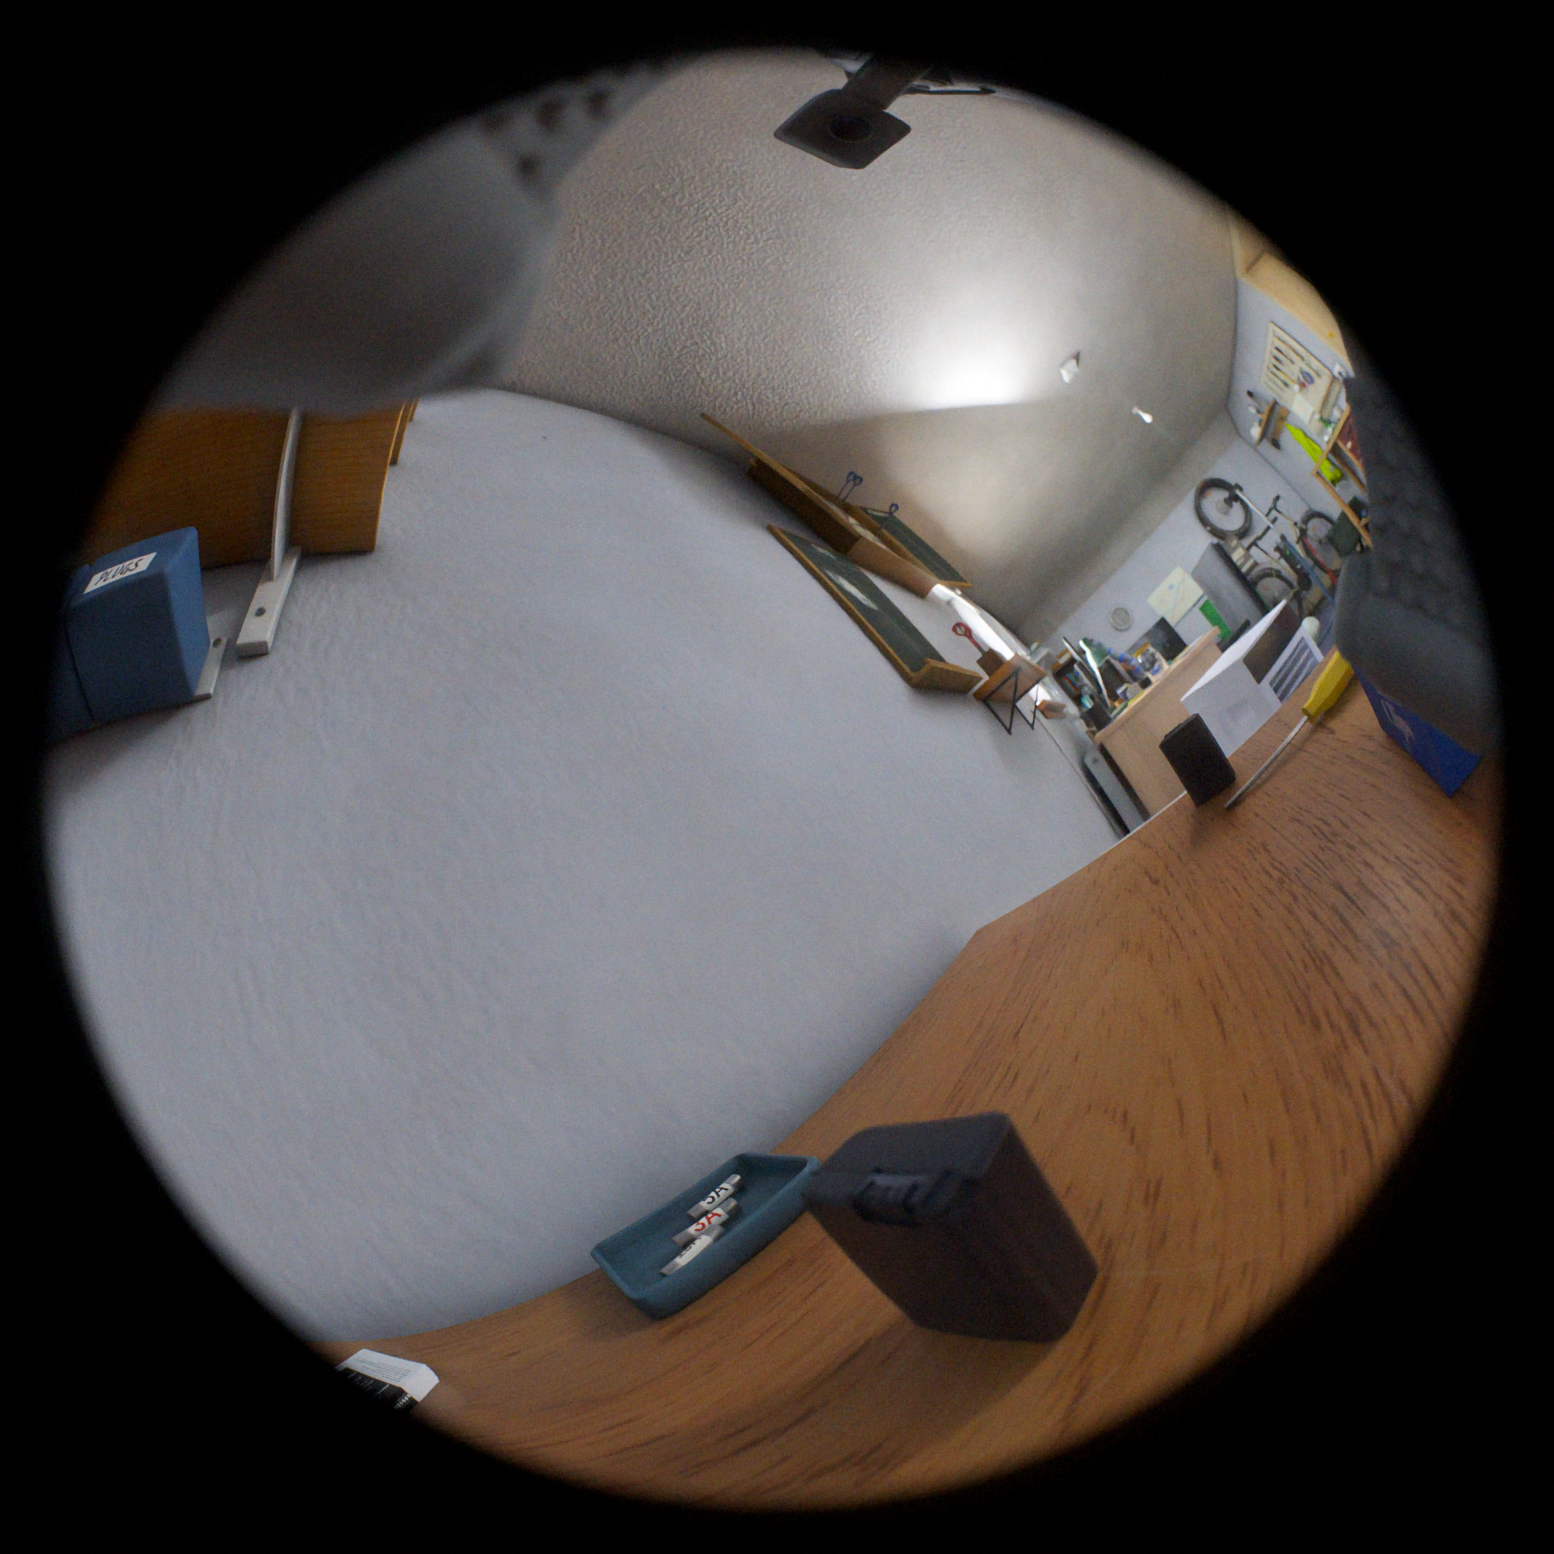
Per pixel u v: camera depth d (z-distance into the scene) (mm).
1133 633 3484
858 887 319
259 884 98
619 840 232
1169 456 2283
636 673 323
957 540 2218
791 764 365
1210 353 1043
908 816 424
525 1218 94
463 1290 55
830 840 334
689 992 201
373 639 197
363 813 150
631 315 639
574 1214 106
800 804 340
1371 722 55
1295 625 440
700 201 384
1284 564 2029
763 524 830
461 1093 115
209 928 69
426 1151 90
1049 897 272
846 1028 236
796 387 1039
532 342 583
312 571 181
